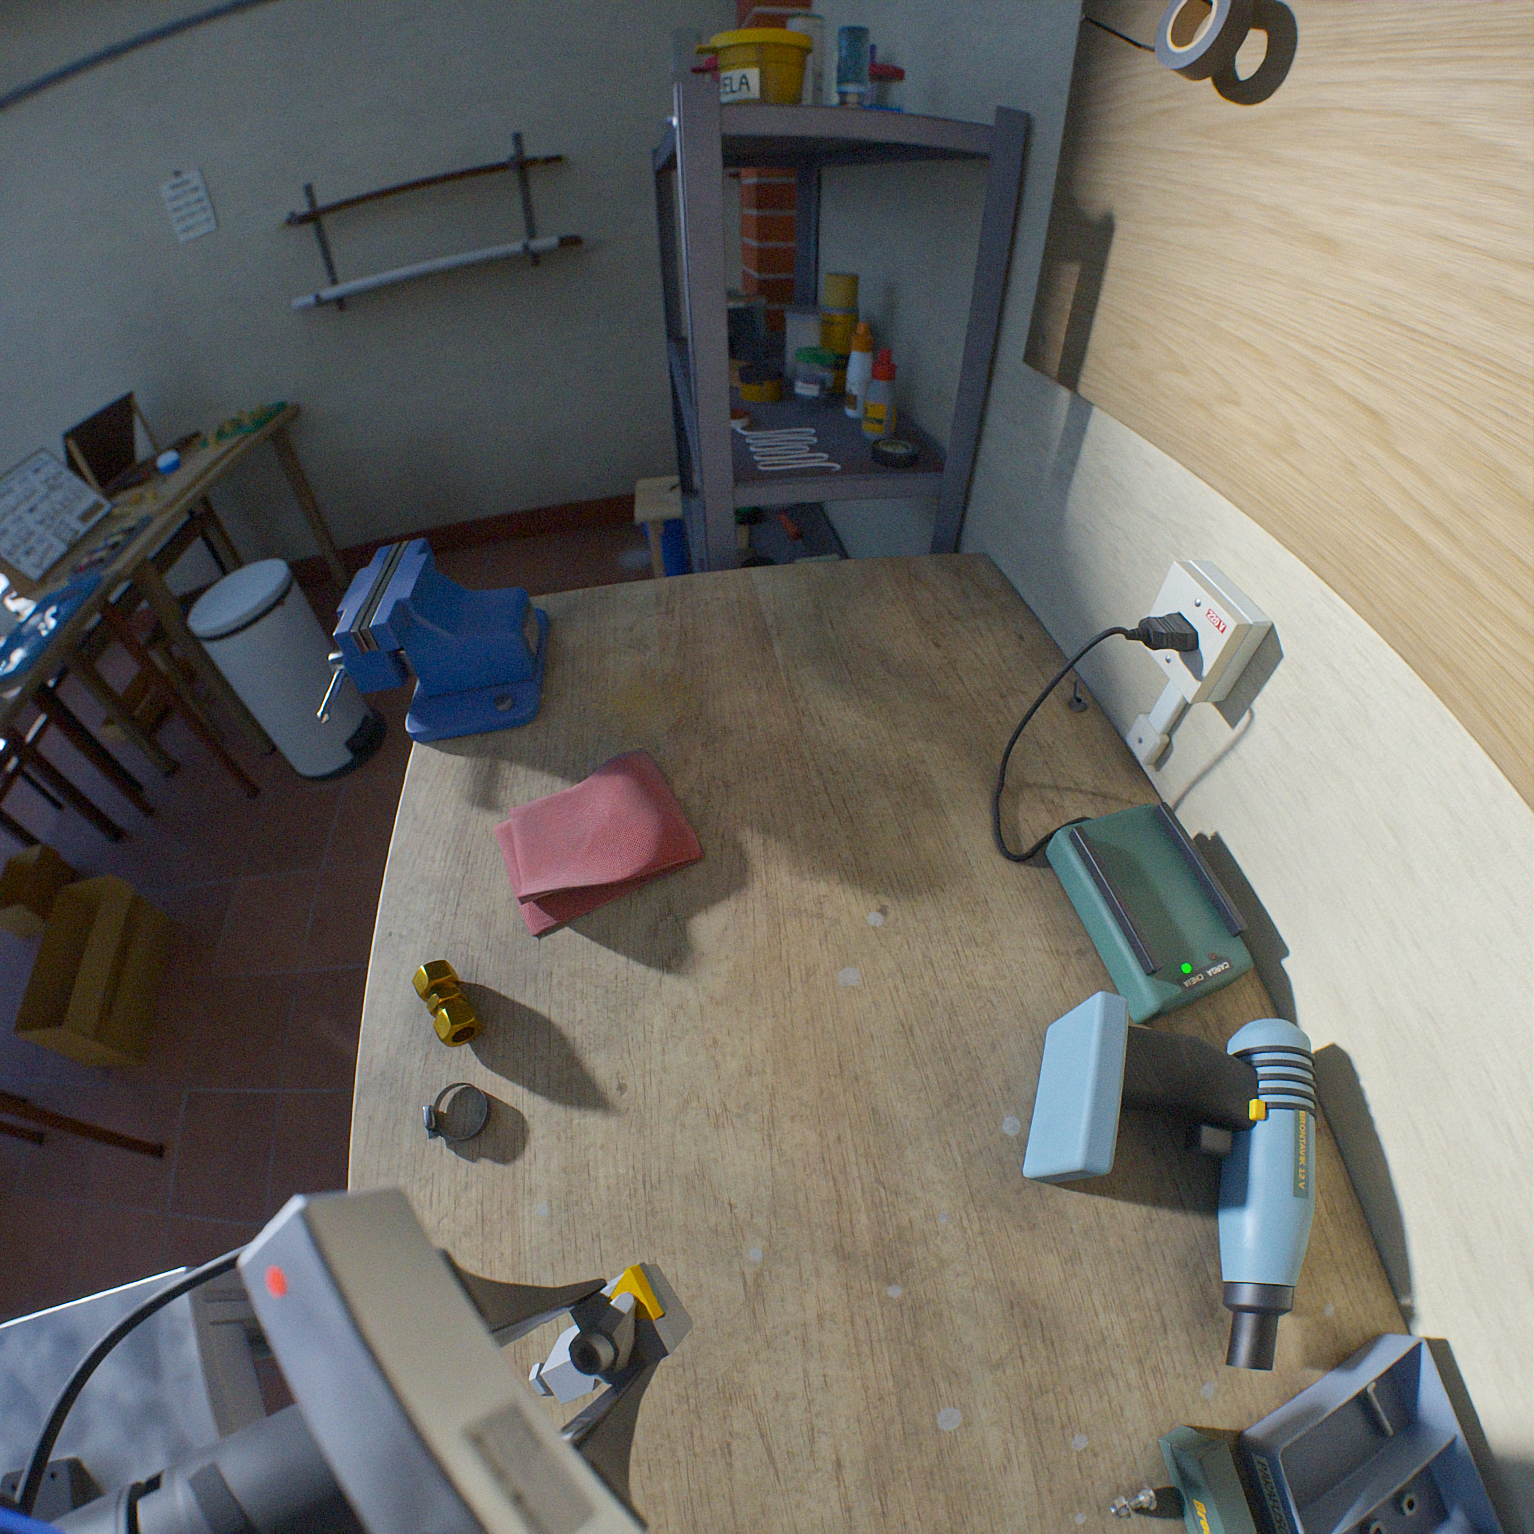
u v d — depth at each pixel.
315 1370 0.058
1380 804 0.273
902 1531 0.188
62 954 1.030
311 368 1.685
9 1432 0.156
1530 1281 0.148
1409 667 0.243
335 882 1.415
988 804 0.478
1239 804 0.393
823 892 0.431
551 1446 0.064
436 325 1.714
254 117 0.994
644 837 0.437
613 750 0.514
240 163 1.080
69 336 1.223
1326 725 0.308
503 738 0.524
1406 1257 0.224
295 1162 0.982
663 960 0.399
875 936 0.410
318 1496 0.067
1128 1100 0.292
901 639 0.605
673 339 1.198
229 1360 0.243
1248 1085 0.287
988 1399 0.231
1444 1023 0.228
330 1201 0.075
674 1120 0.335
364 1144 0.312
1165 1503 0.179
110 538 1.086
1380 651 0.260
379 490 2.132
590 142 1.362
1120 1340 0.242
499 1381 0.069
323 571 2.328
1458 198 0.129
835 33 0.679
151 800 1.580
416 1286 0.075
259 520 2.058
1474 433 0.166
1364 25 0.122
